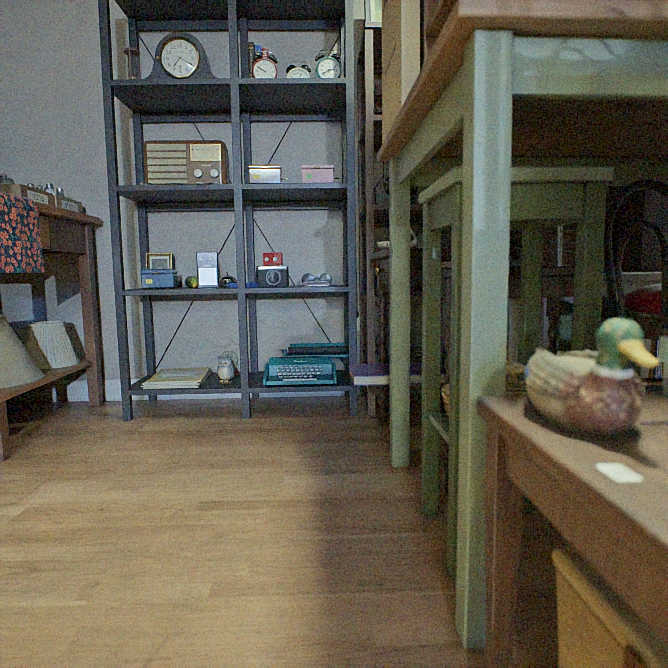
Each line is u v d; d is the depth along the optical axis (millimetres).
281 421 1860
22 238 1487
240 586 874
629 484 344
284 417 1911
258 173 1829
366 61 1767
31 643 737
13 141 2075
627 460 388
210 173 1922
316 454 1515
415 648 722
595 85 647
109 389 2199
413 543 1007
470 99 643
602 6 592
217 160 1932
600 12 592
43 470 1412
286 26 2037
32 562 952
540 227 1011
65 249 1863
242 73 2036
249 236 2113
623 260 1701
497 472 566
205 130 2099
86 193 2111
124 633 759
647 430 459
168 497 1232
